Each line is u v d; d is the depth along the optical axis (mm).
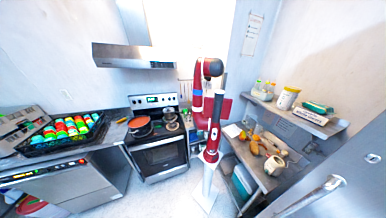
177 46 1244
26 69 891
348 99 626
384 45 502
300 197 402
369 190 251
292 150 957
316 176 345
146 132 1096
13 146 814
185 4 1079
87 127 1098
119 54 809
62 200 1053
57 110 1111
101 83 1141
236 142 1118
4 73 857
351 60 597
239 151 1013
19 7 738
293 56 860
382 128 223
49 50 887
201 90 727
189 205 1404
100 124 1120
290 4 828
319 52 714
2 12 724
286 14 863
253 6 817
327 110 604
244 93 1136
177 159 1488
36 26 804
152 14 1021
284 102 794
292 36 846
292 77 888
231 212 1370
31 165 821
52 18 813
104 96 1214
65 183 968
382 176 232
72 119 1108
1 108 931
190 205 1404
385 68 508
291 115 745
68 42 905
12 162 760
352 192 276
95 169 1019
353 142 263
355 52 580
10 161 766
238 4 769
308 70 782
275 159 834
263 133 1243
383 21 496
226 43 927
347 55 607
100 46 774
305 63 793
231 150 1994
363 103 580
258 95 995
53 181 912
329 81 689
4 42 785
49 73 954
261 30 950
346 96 632
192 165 1910
